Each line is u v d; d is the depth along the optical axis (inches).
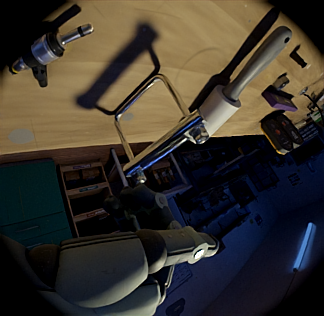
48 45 3.75
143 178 7.18
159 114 10.37
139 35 5.48
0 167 48.94
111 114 8.47
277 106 14.07
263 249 119.47
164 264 2.69
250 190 167.06
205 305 82.02
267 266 92.80
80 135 8.77
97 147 70.04
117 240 2.32
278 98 14.73
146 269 2.31
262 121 21.58
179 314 73.12
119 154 84.29
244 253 117.88
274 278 76.80
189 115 6.11
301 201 158.13
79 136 8.80
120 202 4.69
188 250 2.99
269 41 6.97
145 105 9.04
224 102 9.43
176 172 114.90
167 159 96.84
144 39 5.69
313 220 114.14
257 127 24.05
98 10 4.17
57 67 5.12
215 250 3.73
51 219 48.90
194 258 3.24
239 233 126.54
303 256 79.32
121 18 4.69
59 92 5.99
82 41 4.79
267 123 21.07
